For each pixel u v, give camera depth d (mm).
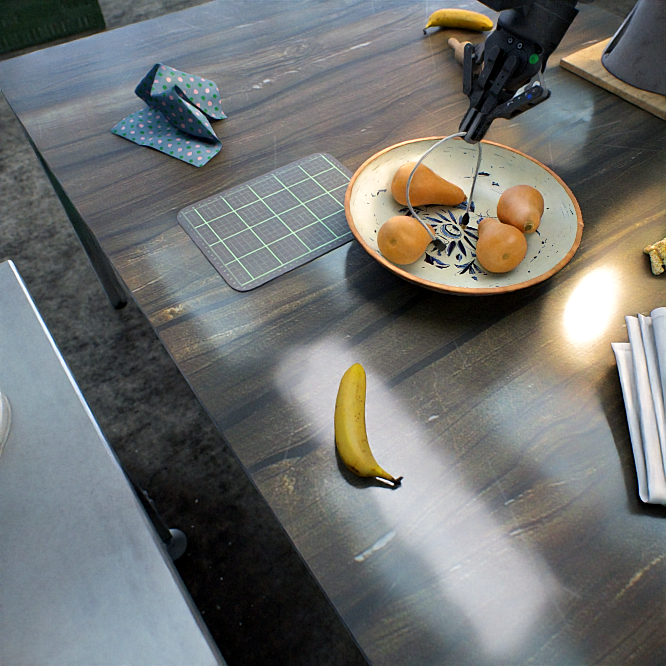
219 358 725
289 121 1061
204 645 416
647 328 685
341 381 670
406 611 541
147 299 787
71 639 418
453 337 745
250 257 835
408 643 524
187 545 1334
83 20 2930
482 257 762
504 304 780
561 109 1083
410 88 1133
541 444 649
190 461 1471
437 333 749
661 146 1008
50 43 2898
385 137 1028
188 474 1448
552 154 994
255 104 1098
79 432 524
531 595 549
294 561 1315
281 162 982
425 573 562
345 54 1220
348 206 799
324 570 564
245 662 1189
